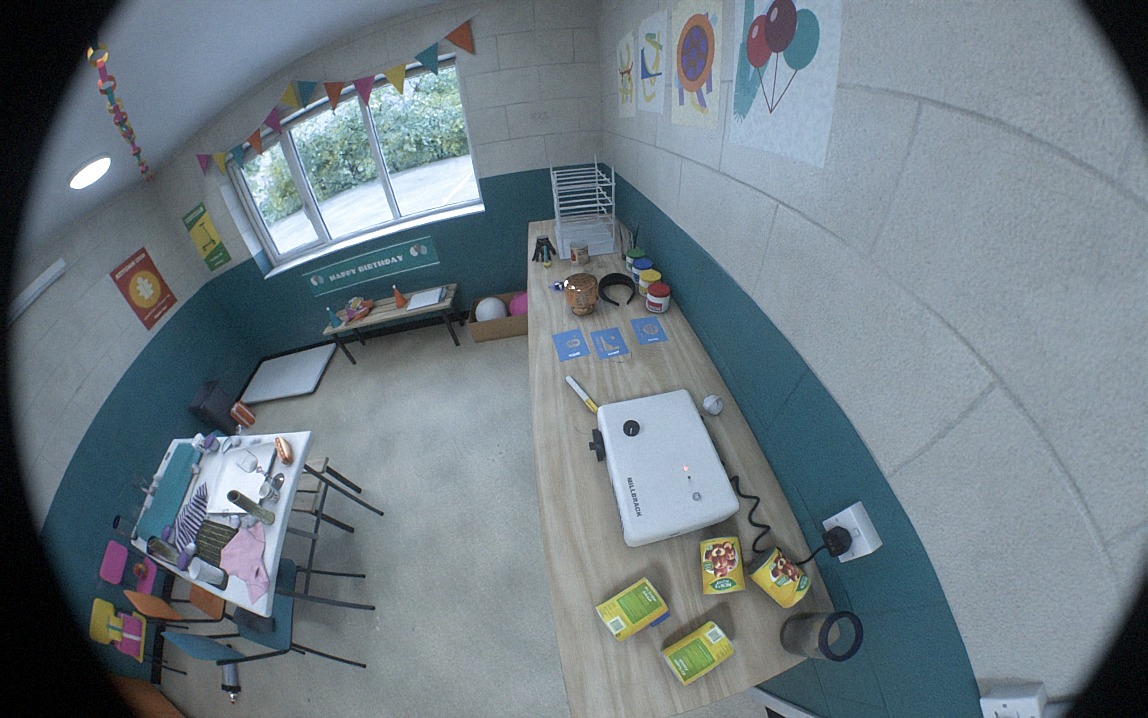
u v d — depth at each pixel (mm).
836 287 381
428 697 629
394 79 1096
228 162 1003
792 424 531
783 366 545
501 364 2058
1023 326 115
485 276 2226
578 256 1263
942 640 129
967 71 86
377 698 559
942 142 154
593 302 995
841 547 326
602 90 1437
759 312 602
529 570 1119
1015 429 122
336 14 577
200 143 709
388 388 1908
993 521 127
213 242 1204
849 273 350
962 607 125
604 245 1424
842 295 372
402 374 2008
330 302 1987
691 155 728
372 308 1985
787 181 427
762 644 341
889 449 301
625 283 1154
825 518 427
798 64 295
